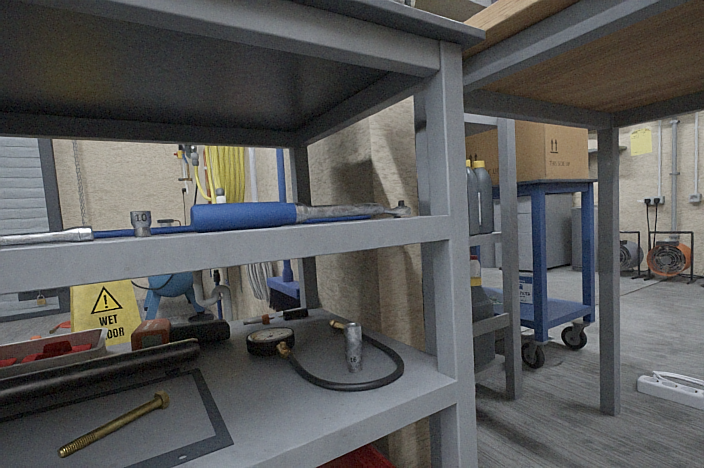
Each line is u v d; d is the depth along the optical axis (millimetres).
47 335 2314
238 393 464
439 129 445
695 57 627
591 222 1479
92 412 440
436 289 477
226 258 309
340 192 863
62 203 2986
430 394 438
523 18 458
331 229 360
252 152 1298
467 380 472
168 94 553
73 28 359
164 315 2643
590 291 1497
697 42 565
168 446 362
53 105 569
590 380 1286
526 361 1425
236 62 458
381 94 544
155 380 516
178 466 331
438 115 445
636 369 1345
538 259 1312
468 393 474
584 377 1311
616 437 970
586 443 954
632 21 401
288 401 436
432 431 720
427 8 1091
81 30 363
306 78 525
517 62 498
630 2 383
